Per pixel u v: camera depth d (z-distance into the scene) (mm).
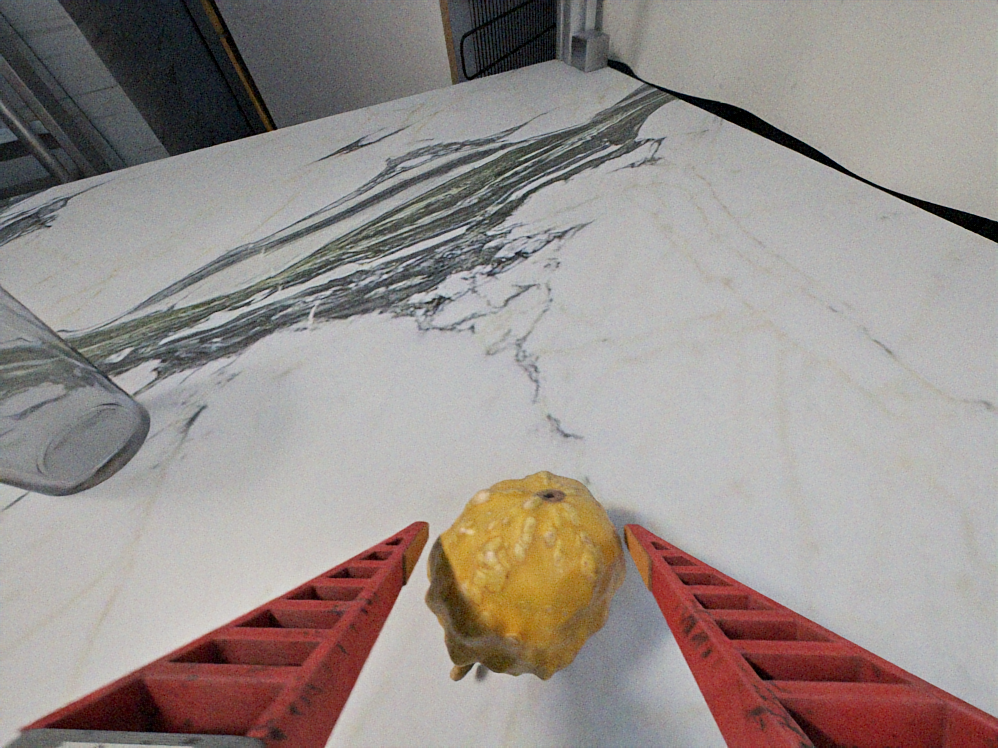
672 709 146
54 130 610
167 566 191
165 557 194
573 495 135
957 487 185
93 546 200
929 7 278
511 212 354
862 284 268
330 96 730
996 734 57
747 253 296
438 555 135
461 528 129
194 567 190
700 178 364
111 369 275
